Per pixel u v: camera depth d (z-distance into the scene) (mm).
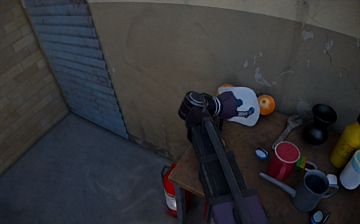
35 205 1630
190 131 567
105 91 1616
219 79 960
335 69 594
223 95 679
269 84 812
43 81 1989
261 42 725
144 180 1636
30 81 1881
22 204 1653
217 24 791
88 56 1455
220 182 425
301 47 636
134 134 1802
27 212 1594
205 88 1046
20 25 1618
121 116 1741
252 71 827
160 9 902
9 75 1701
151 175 1656
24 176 1858
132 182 1642
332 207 523
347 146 537
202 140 517
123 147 1896
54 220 1517
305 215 535
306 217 531
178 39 955
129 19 1045
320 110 640
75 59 1581
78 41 1412
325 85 652
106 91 1608
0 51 1567
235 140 778
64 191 1684
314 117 616
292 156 578
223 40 822
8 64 1661
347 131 534
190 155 773
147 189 1579
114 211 1501
